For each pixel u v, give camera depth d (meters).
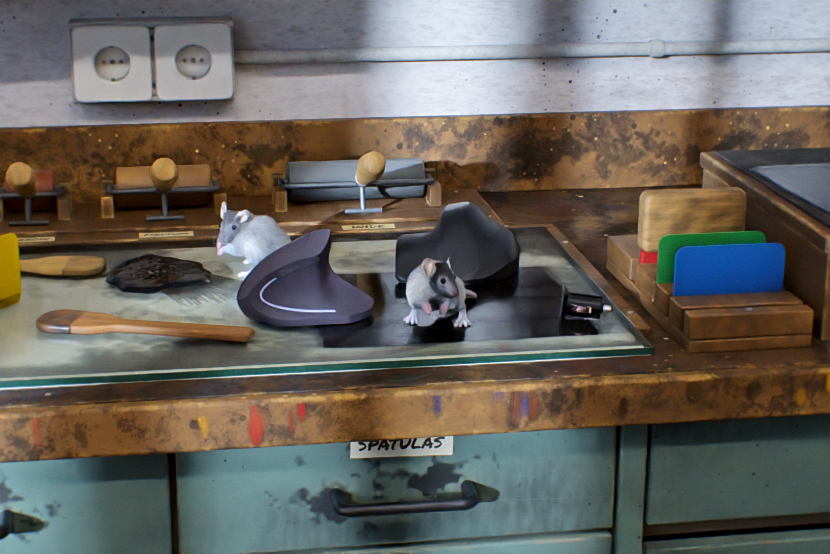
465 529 1.370
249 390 1.284
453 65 1.880
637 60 1.916
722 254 1.413
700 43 1.905
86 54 1.767
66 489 1.300
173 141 1.814
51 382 1.285
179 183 1.747
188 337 1.370
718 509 1.405
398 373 1.323
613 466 1.376
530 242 1.660
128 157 1.810
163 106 1.838
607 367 1.340
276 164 1.841
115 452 1.259
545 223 1.766
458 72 1.884
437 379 1.311
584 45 1.883
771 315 1.374
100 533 1.316
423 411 1.293
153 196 1.746
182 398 1.270
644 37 1.909
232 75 1.809
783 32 1.936
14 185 1.592
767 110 1.921
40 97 1.813
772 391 1.340
